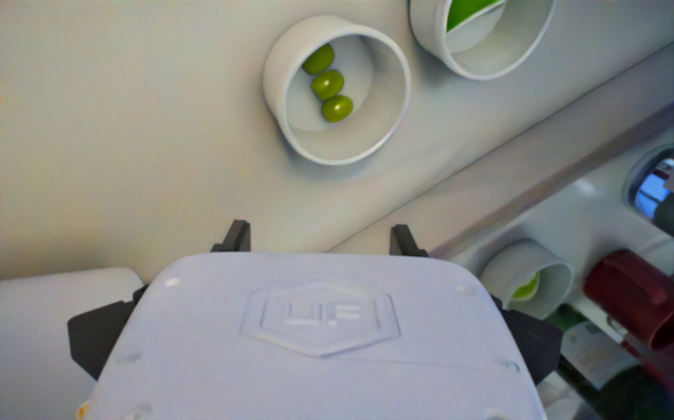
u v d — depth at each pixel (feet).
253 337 0.401
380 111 1.202
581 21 1.442
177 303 0.450
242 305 0.443
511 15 1.267
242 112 1.163
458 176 1.531
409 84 1.122
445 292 0.488
